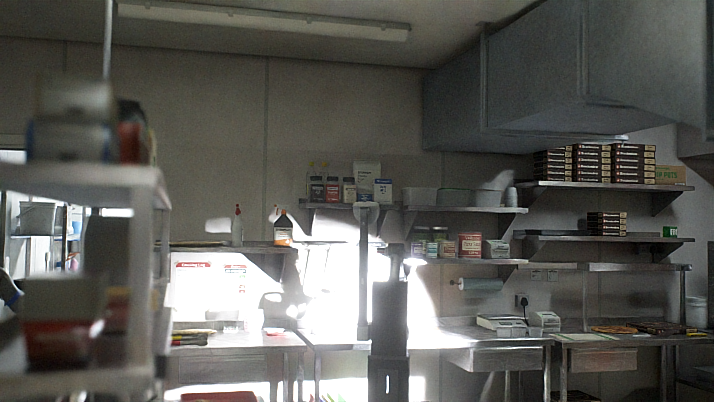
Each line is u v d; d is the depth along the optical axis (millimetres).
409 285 4650
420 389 4639
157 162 4279
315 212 4292
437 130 4444
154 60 4300
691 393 5160
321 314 4176
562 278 4935
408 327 3604
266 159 4446
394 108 4676
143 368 1014
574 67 2902
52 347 1047
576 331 4642
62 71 4164
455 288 4731
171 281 4270
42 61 4139
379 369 3507
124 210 8782
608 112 3131
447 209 4419
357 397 4530
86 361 1060
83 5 3501
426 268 4685
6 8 3571
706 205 5263
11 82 4092
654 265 4723
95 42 4207
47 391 976
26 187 1241
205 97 4368
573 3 2924
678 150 5201
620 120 3342
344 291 4538
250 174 4418
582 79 2818
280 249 4145
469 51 3981
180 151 4316
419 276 4670
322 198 4292
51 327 1044
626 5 2569
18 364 1036
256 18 3515
